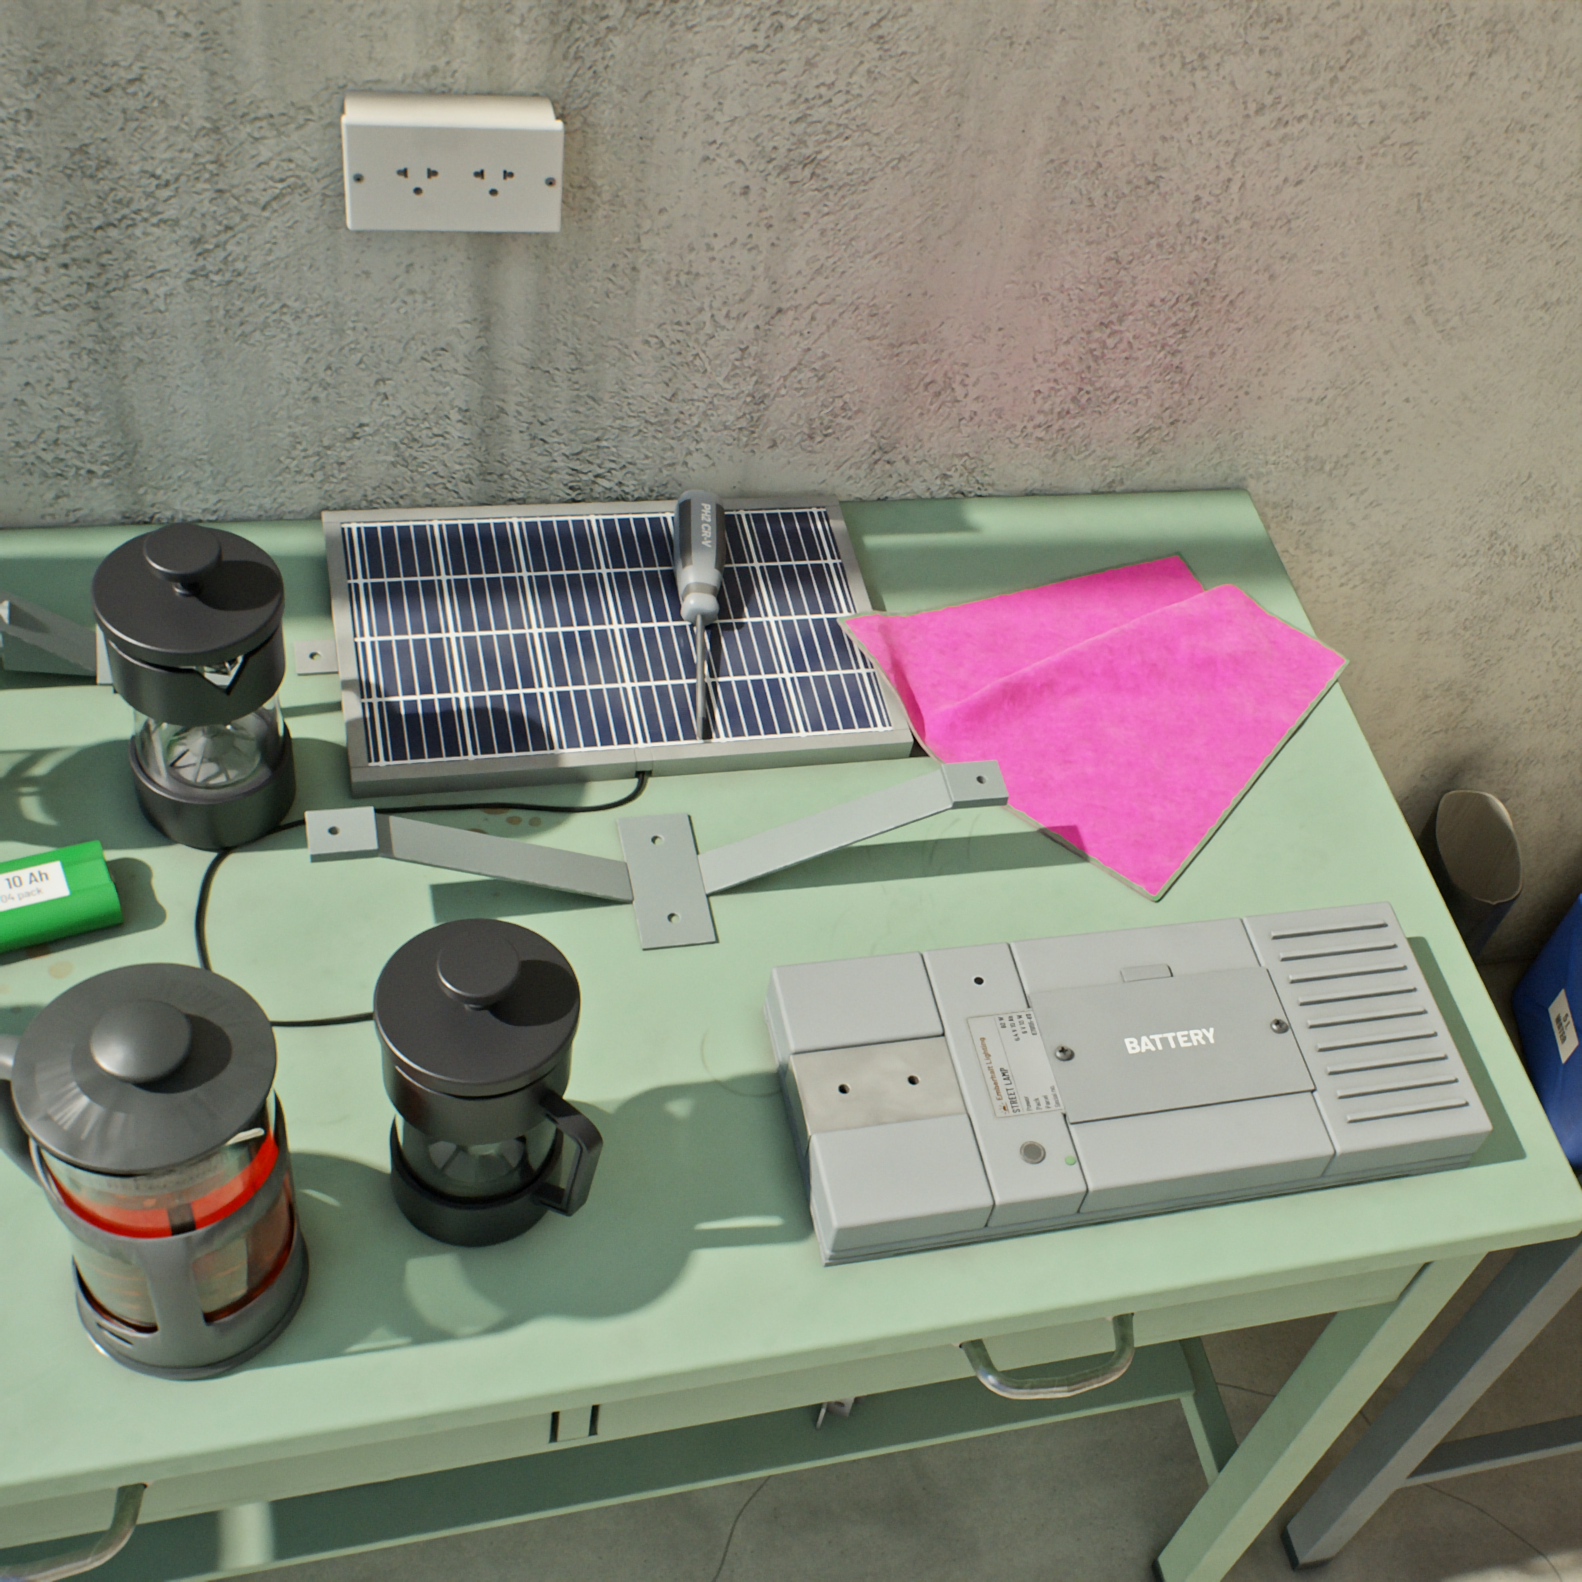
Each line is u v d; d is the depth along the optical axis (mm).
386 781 1238
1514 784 2067
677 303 1327
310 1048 1133
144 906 1167
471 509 1390
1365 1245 1196
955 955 1206
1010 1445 1872
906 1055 1161
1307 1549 1819
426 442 1361
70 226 1172
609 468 1421
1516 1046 2284
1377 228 1435
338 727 1274
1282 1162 1167
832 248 1325
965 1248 1140
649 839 1267
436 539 1368
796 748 1319
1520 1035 2283
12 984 1120
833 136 1259
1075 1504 1850
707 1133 1152
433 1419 1029
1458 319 1526
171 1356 986
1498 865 2004
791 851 1252
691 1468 1588
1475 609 1817
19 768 1207
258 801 1181
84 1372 999
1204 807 1380
